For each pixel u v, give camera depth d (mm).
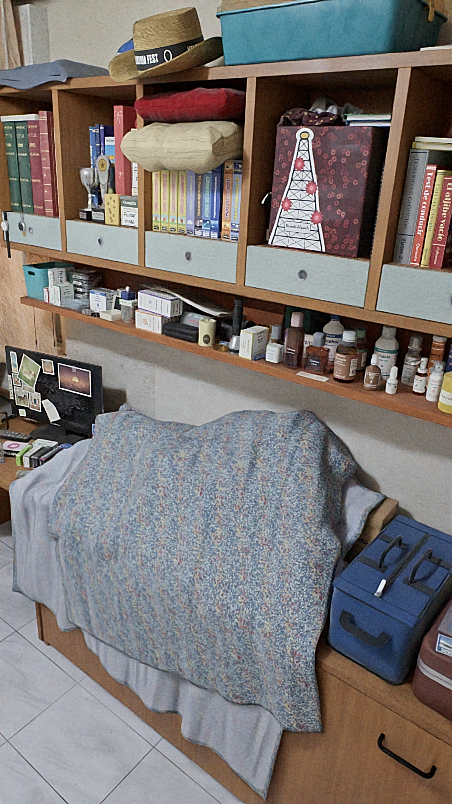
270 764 1547
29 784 1771
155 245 1655
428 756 1232
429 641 1214
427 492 1630
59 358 2213
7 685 2100
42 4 2028
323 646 1386
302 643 1353
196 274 1590
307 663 1338
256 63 1301
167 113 1426
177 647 1639
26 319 2422
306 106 1510
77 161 1850
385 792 1342
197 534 1603
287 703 1406
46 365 2255
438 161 1236
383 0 1088
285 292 1427
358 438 1721
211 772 1785
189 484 1690
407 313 1249
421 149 1178
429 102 1225
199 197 1552
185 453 1750
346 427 1736
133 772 1821
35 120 1877
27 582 2132
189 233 1607
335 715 1374
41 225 1957
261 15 1245
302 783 1523
